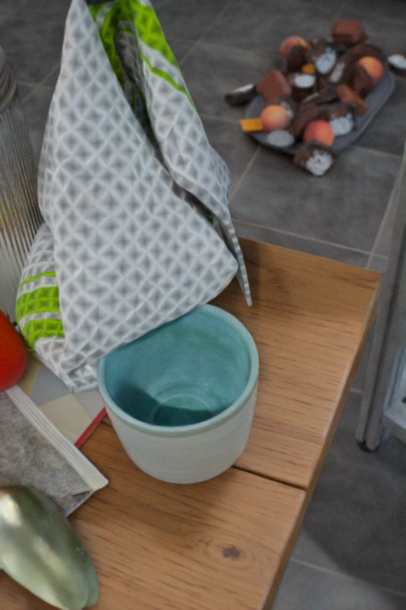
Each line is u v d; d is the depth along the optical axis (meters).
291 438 0.450
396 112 1.924
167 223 0.386
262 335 0.503
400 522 1.189
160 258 0.387
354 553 1.160
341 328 0.503
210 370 0.462
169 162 0.390
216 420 0.377
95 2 0.360
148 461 0.408
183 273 0.394
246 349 0.413
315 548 1.170
